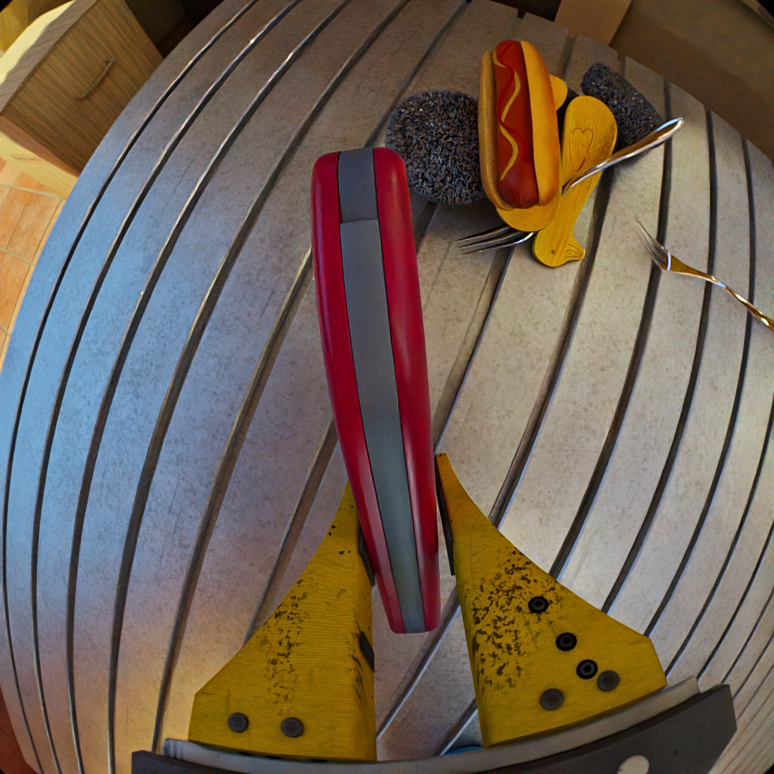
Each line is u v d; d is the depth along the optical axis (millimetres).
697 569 226
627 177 246
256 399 260
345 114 257
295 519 254
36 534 255
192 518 245
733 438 231
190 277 254
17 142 515
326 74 261
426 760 52
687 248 241
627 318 240
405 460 83
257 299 251
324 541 101
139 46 599
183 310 253
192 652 239
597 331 241
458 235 248
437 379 243
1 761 484
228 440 247
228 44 270
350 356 73
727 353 235
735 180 242
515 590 78
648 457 234
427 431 81
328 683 65
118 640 254
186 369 263
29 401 257
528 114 178
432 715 229
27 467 254
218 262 254
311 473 249
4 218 1087
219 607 241
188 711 236
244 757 54
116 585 245
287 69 274
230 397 248
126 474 249
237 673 67
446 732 228
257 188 256
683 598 225
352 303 70
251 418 248
